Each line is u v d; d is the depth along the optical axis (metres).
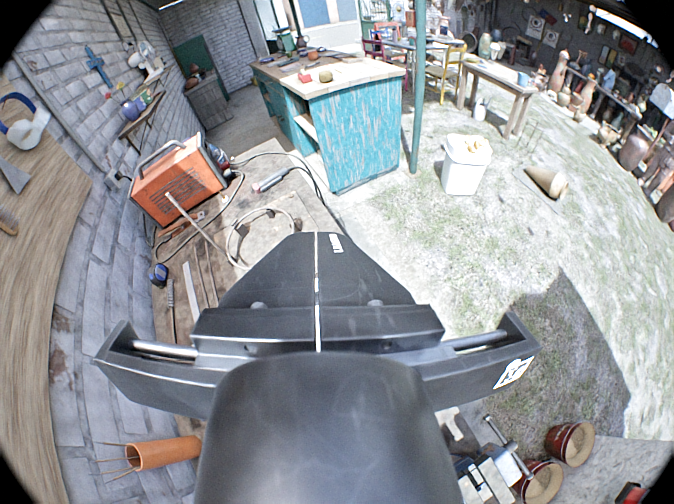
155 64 1.142
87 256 0.397
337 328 0.059
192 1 1.819
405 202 1.714
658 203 1.088
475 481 0.248
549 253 1.333
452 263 1.434
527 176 1.702
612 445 0.368
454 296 1.332
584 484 0.331
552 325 1.097
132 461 0.221
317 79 1.134
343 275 0.093
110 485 0.149
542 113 2.312
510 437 0.853
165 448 0.290
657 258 0.955
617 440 0.360
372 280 0.091
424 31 0.810
